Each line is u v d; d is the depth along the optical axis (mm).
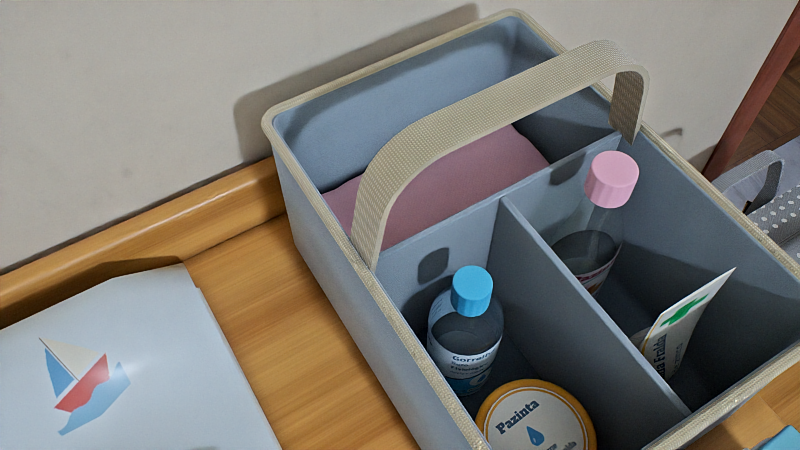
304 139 497
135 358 475
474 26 511
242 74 503
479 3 584
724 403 350
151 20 432
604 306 546
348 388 514
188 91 488
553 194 482
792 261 396
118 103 464
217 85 498
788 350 369
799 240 850
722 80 975
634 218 501
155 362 481
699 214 439
